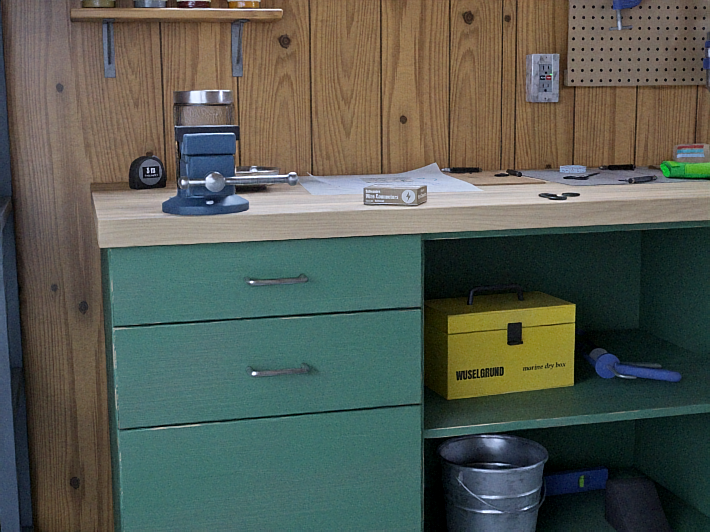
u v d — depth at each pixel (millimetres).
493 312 2215
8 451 2032
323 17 2508
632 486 2493
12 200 2369
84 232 2452
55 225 2434
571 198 2023
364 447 1967
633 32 2675
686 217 2032
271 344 1894
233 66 2470
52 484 2526
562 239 2736
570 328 2281
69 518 2548
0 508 2045
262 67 2491
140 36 2414
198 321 1868
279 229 1844
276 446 1926
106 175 2444
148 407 1858
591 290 2778
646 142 2760
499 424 2061
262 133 2516
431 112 2608
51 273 2449
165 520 1897
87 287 2473
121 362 1834
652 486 2498
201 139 1783
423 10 2563
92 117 2417
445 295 2682
